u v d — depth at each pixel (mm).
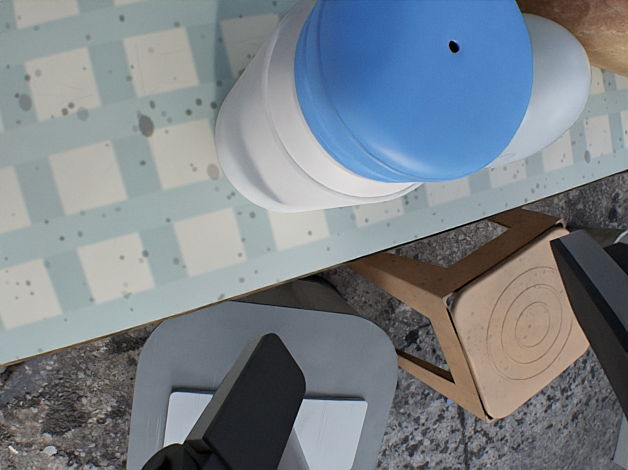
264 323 599
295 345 618
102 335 143
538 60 105
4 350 133
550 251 576
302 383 105
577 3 128
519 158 134
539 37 106
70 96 131
